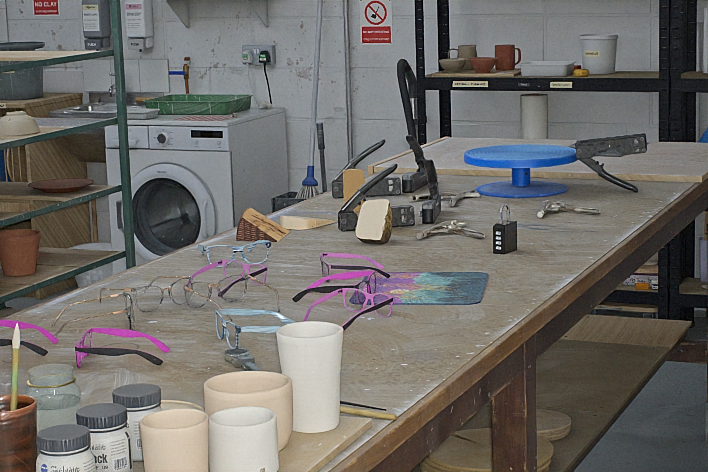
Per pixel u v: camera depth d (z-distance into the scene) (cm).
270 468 196.4
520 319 280.4
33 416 200.8
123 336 267.2
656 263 625.1
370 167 459.1
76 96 743.2
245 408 201.7
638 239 356.3
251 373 214.3
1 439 198.3
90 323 287.7
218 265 333.9
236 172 663.1
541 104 634.2
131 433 209.1
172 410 194.1
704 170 431.9
